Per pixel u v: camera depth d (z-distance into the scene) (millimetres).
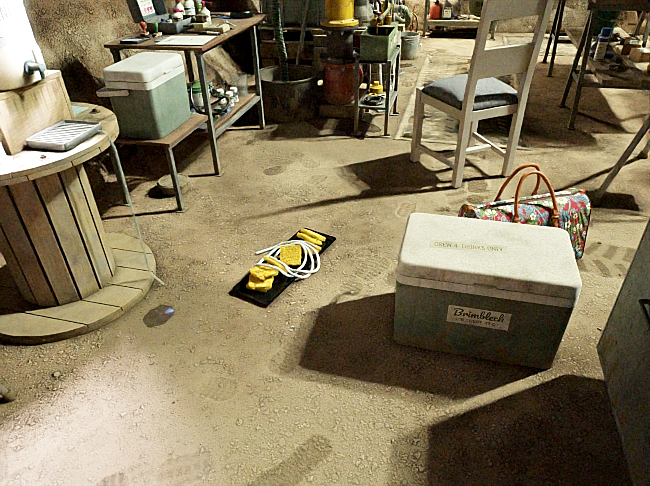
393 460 1438
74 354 1820
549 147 3242
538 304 1551
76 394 1667
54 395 1666
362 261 2252
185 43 2637
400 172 2993
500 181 2862
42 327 1886
